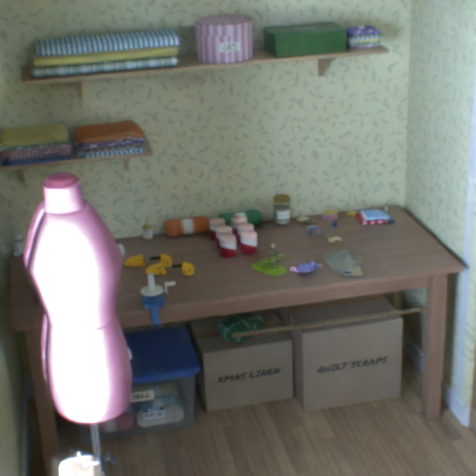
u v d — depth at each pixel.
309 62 4.090
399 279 3.730
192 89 4.027
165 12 3.877
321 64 4.049
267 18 3.976
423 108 4.090
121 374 2.561
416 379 4.418
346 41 3.930
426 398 4.063
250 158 4.206
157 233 4.252
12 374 3.843
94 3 3.803
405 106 4.266
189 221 4.166
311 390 4.163
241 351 4.154
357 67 4.145
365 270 3.779
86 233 2.362
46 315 2.556
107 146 3.799
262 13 3.963
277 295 3.641
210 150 4.151
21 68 3.842
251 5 3.940
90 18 3.823
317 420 4.141
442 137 3.927
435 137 4.000
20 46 3.807
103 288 2.442
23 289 3.750
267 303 3.728
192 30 3.929
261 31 3.992
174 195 4.198
